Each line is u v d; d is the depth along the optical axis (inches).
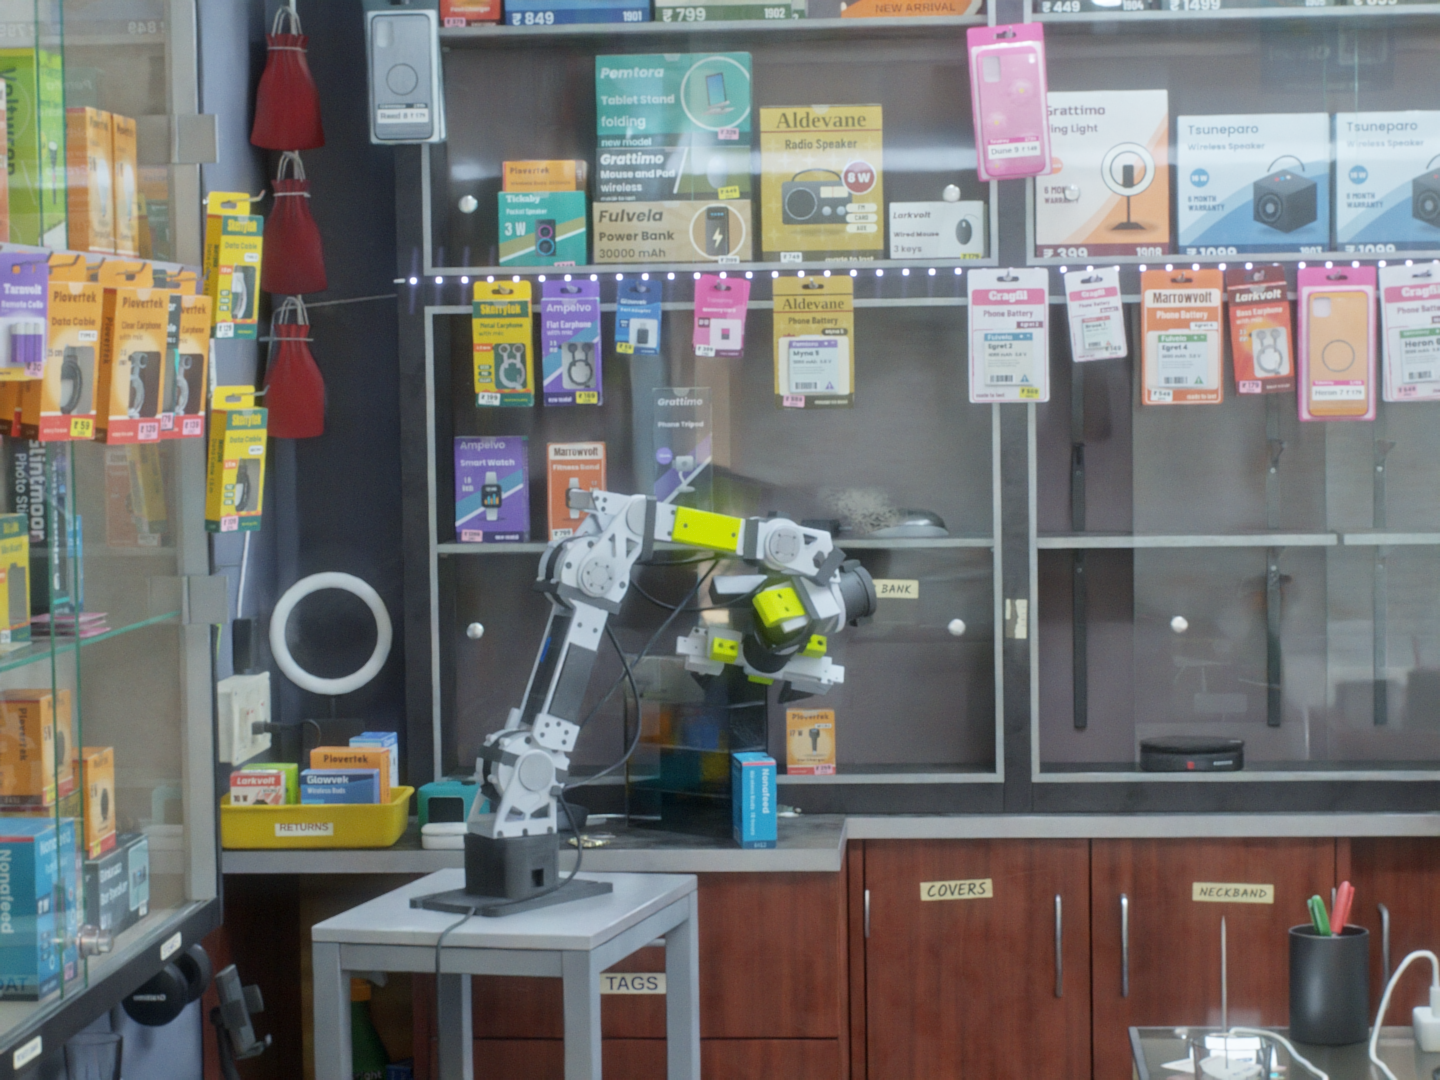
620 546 145.58
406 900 145.81
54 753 113.72
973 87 165.39
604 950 138.20
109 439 114.20
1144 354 165.04
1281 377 164.42
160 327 115.84
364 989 176.57
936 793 167.94
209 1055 159.34
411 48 166.37
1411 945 167.03
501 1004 158.16
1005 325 166.00
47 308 104.67
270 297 177.56
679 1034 151.13
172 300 121.46
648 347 166.92
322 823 158.61
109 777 131.84
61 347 105.97
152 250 135.97
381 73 166.61
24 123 119.36
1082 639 174.91
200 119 134.36
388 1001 179.10
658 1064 157.77
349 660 178.56
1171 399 165.15
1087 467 174.64
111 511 123.41
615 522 145.42
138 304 114.64
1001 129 165.14
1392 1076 108.37
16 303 103.39
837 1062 157.13
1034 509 166.76
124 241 131.57
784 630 149.55
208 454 136.27
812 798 168.42
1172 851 166.05
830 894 156.72
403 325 168.62
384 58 166.52
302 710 178.89
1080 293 165.07
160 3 135.39
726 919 157.15
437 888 149.03
